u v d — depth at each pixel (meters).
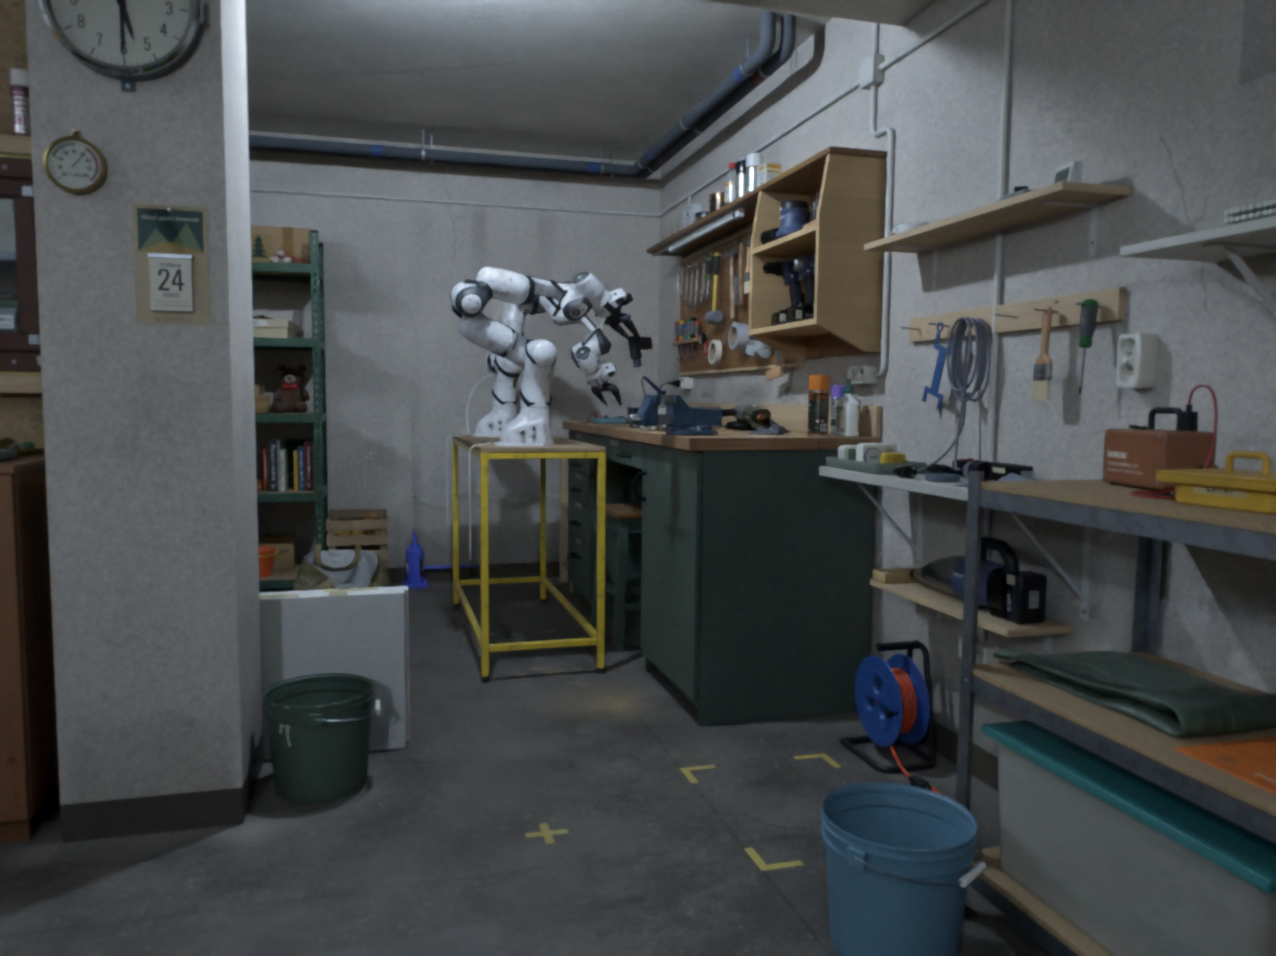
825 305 2.804
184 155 1.993
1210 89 1.726
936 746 2.616
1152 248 1.594
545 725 2.805
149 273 1.992
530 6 3.088
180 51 1.929
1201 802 1.252
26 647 1.994
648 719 2.866
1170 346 1.822
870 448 2.493
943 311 2.557
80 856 1.983
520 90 3.929
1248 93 1.651
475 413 4.963
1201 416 1.755
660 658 3.127
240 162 2.236
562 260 5.019
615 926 1.737
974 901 1.836
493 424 4.117
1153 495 1.481
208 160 2.007
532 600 4.547
